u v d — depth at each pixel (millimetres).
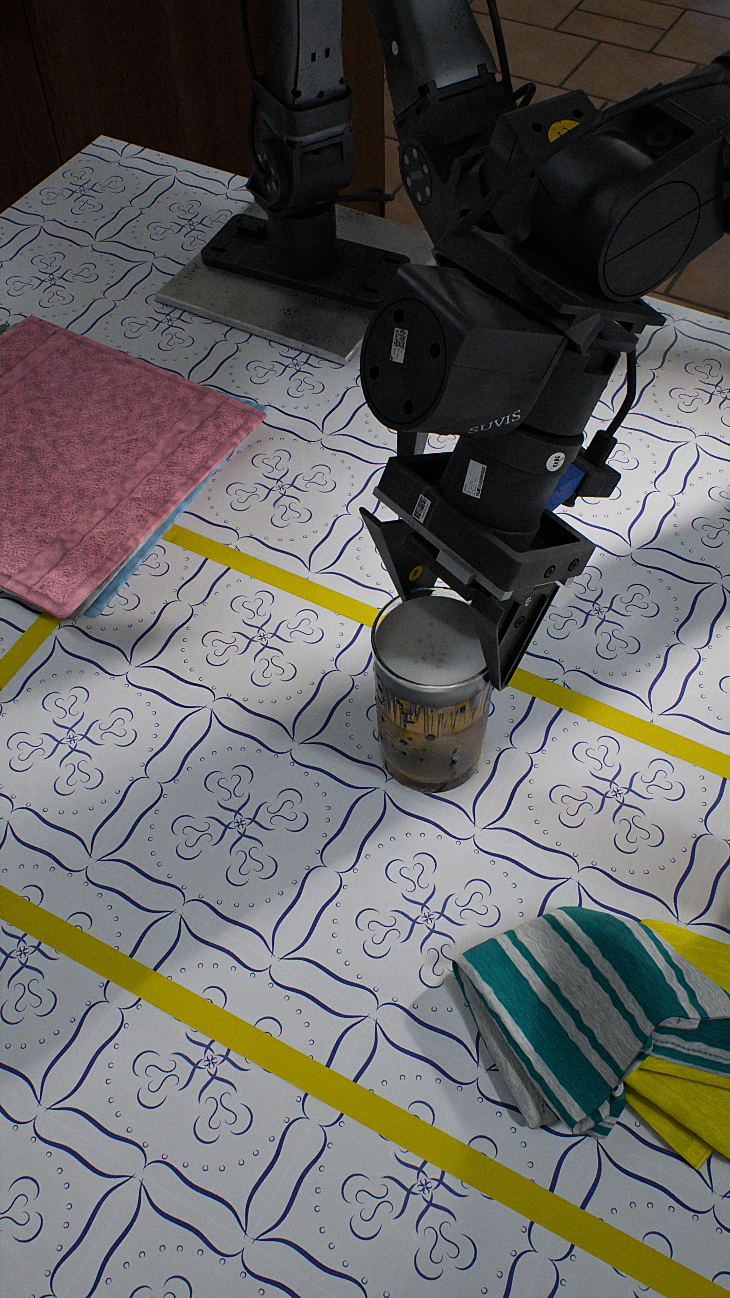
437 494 595
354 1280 578
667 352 1003
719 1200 596
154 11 1737
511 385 511
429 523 598
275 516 897
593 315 510
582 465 632
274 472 926
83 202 1165
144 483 899
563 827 728
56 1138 623
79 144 1708
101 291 1075
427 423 503
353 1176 608
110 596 846
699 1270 577
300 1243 589
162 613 841
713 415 954
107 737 777
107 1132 624
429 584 696
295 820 736
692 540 871
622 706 782
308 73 884
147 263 1100
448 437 945
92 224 1142
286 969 677
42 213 1155
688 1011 594
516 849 720
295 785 751
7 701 797
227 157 2046
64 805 747
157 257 1106
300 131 913
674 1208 595
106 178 1191
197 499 910
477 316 487
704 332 1018
